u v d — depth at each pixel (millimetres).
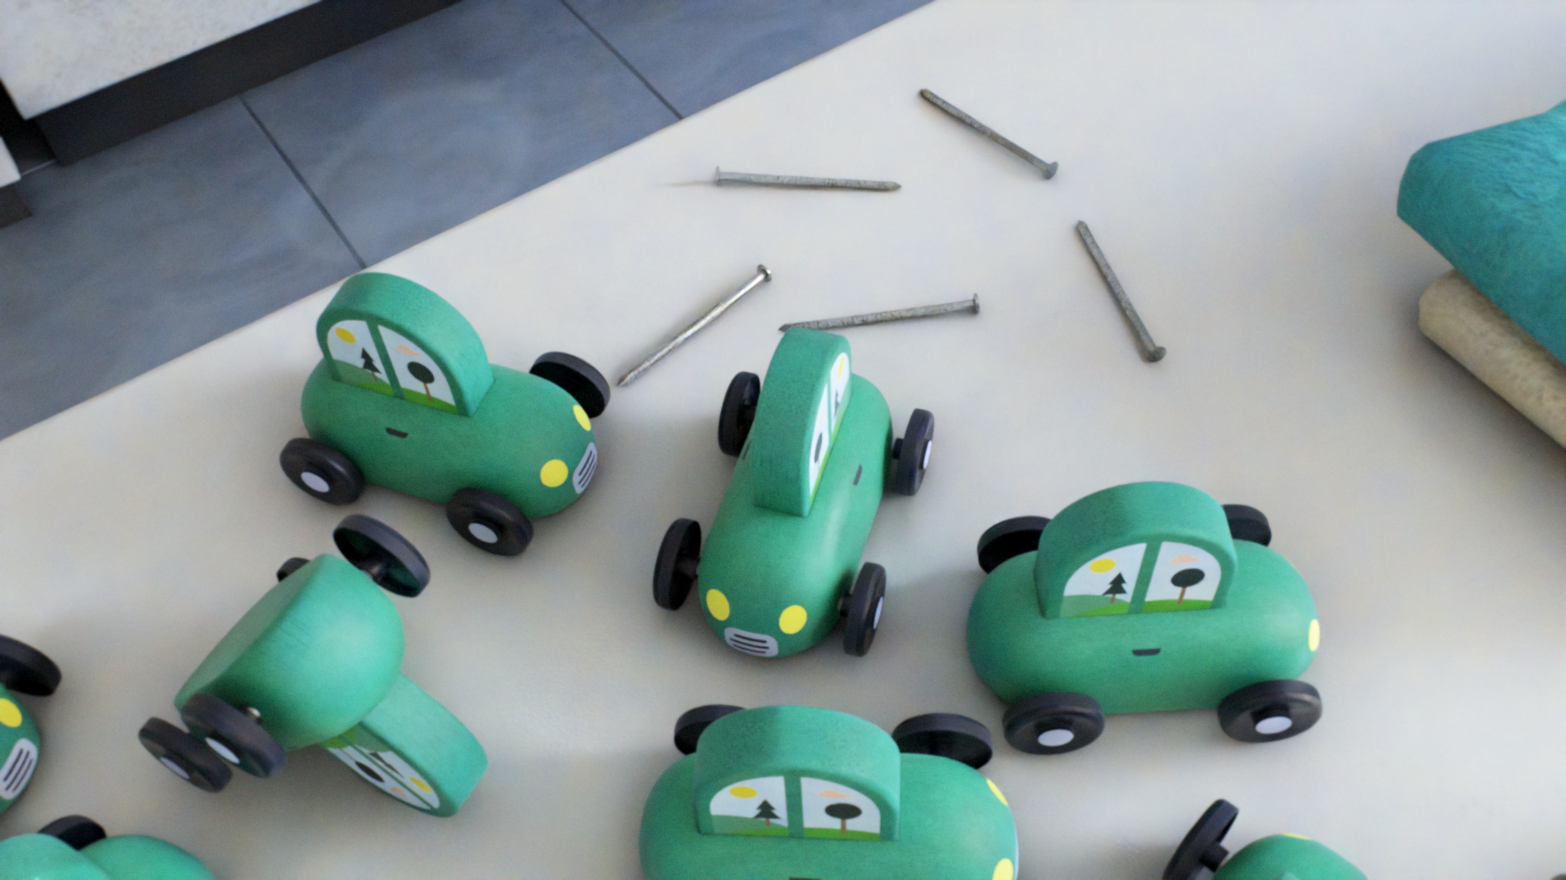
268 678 380
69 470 532
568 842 439
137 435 541
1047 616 435
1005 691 449
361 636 389
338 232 1668
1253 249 578
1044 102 635
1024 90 640
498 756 457
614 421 537
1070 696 430
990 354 550
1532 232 489
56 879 364
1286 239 580
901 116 633
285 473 510
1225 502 505
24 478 530
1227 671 438
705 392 543
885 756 378
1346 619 476
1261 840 403
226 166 1741
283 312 576
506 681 473
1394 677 463
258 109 1803
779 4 1893
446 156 1738
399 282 470
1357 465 513
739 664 474
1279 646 436
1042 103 635
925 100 639
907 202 601
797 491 450
